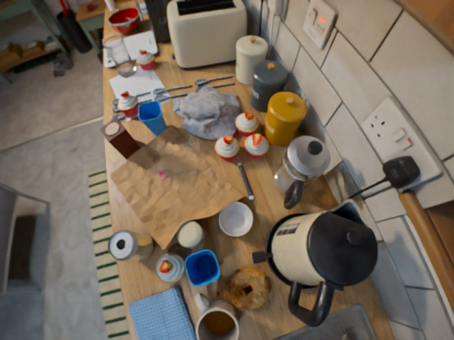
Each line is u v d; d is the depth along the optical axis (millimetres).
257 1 623
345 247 287
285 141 584
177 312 430
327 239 293
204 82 700
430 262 303
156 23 712
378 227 409
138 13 818
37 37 1954
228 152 548
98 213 1440
